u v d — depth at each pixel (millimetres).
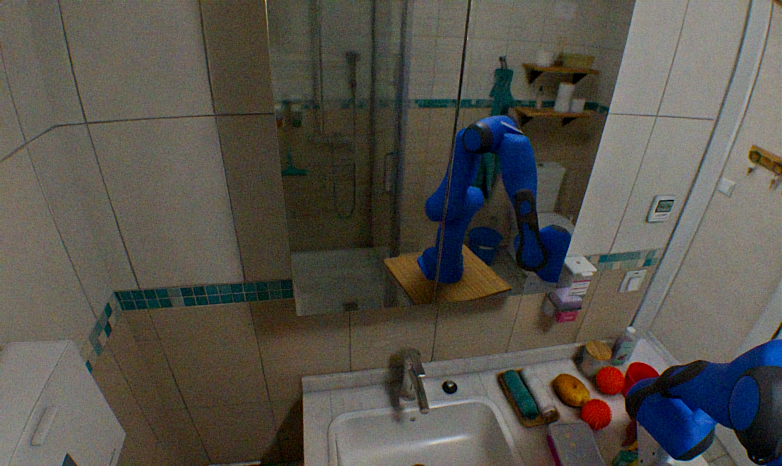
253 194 851
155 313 966
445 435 1213
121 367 911
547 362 1323
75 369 556
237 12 668
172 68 694
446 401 1175
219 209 855
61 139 715
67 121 701
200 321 1003
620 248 1130
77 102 688
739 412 419
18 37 569
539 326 1243
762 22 824
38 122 645
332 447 1039
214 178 817
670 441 717
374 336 1137
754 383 414
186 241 880
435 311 1128
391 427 1166
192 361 1069
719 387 561
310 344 1110
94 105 697
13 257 573
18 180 592
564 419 1135
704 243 2136
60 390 511
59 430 494
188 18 657
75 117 700
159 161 777
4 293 545
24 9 573
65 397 521
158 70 691
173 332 1006
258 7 670
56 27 614
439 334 1180
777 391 384
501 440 1099
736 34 837
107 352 854
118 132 732
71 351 551
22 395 464
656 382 707
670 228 1127
